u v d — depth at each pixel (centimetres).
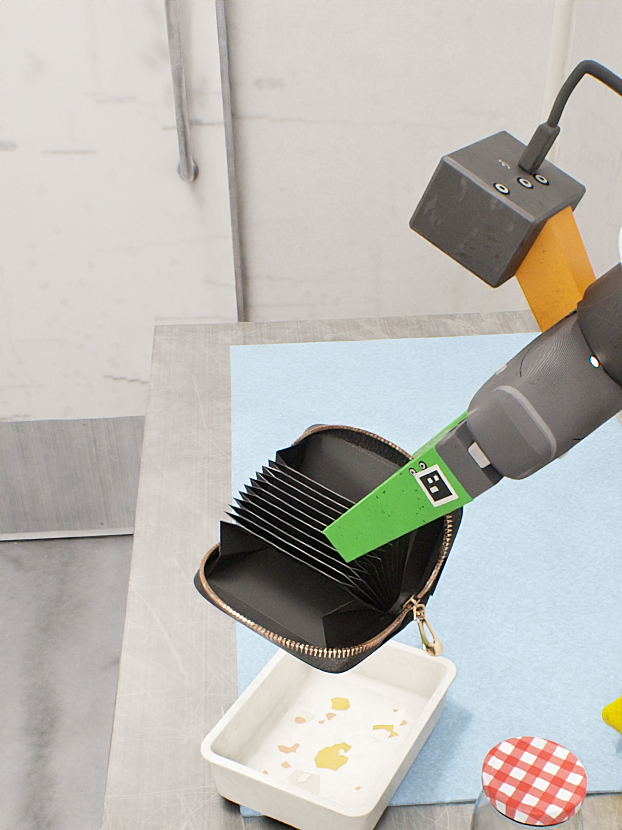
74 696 220.3
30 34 198.8
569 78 43.4
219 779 79.3
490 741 85.6
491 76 215.0
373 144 220.3
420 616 56.7
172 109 207.6
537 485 115.4
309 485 57.4
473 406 43.6
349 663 53.8
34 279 224.6
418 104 216.7
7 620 239.7
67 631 236.5
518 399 42.6
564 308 45.4
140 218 218.9
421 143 221.0
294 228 228.9
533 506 112.2
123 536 265.0
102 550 260.3
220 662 93.8
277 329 147.7
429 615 98.1
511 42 211.8
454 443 44.2
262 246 230.5
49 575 252.6
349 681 90.6
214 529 109.9
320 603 57.5
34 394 239.7
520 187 43.9
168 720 88.2
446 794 81.4
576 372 43.2
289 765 83.1
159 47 201.4
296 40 208.3
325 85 213.2
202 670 93.0
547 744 72.2
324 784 81.7
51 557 258.2
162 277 226.4
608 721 83.3
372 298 239.5
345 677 90.8
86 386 239.6
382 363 138.6
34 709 217.5
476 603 99.6
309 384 134.2
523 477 44.0
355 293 238.4
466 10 207.9
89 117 207.3
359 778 82.1
